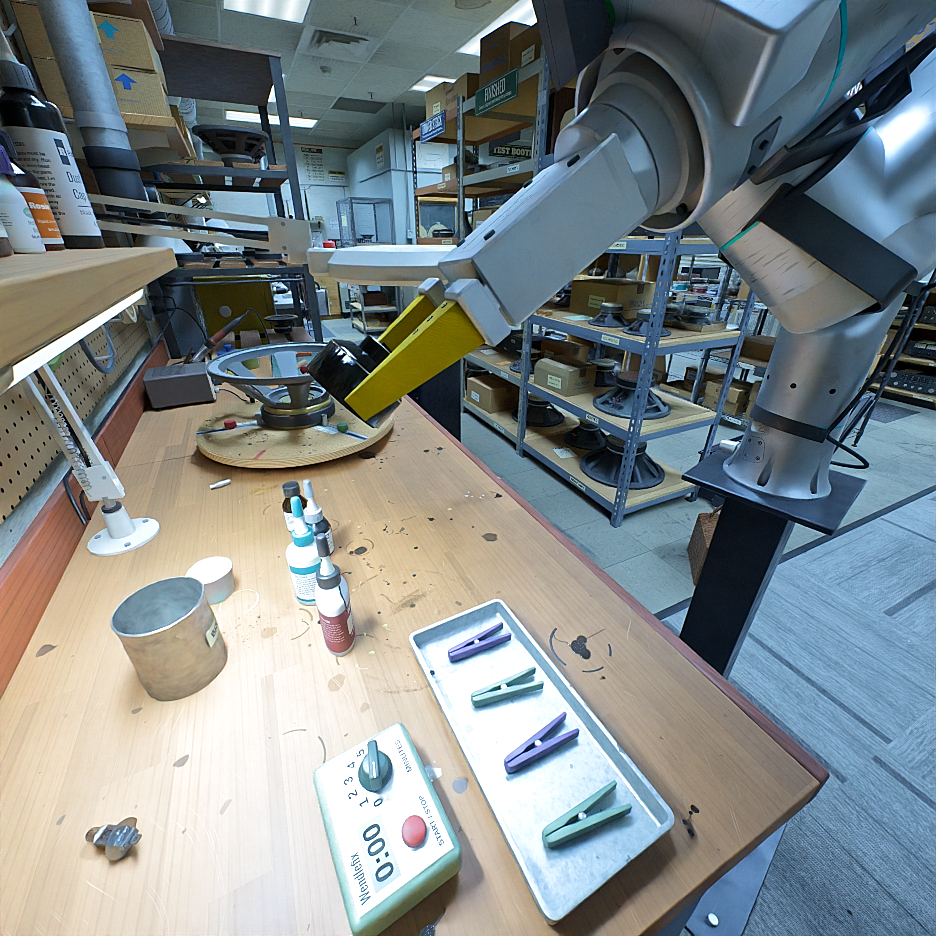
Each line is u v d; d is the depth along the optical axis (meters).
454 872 0.304
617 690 0.440
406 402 1.206
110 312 0.291
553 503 2.388
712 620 0.889
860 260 0.275
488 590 0.564
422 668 0.441
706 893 0.963
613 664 0.467
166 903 0.301
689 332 1.959
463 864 0.319
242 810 0.349
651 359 1.790
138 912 0.297
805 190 0.270
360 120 6.072
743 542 0.792
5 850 0.328
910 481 2.601
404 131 5.408
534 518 0.711
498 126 3.167
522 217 0.191
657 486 2.309
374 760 0.332
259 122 6.164
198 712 0.421
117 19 0.938
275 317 2.288
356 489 0.790
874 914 0.946
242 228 7.106
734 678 1.444
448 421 2.652
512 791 0.359
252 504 0.746
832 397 0.633
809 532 2.154
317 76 4.409
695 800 0.355
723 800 0.355
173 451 0.931
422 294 0.266
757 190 0.287
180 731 0.405
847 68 0.200
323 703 0.428
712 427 2.228
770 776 0.371
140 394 1.144
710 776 0.371
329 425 0.938
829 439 0.655
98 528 0.686
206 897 0.304
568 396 2.384
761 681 1.434
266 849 0.327
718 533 0.822
